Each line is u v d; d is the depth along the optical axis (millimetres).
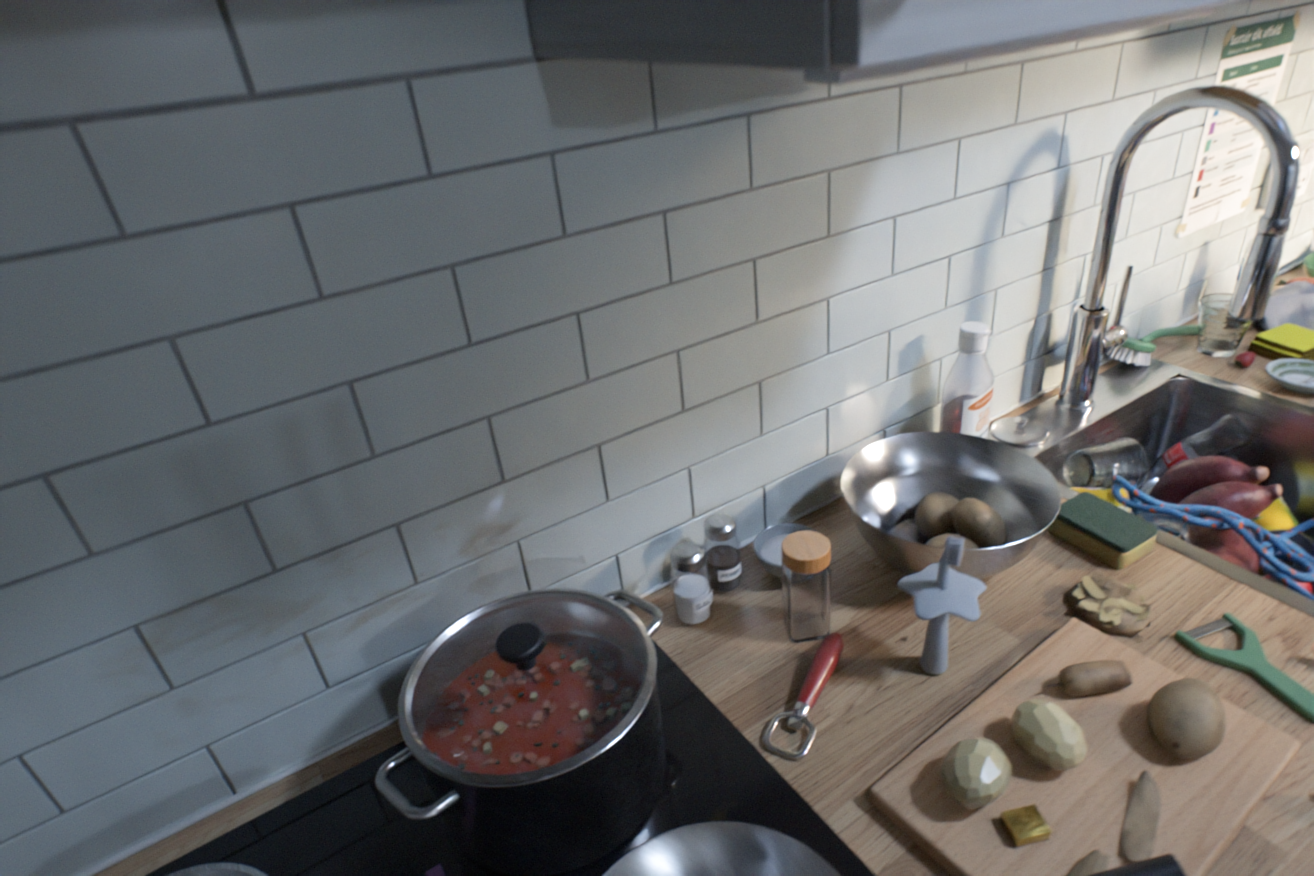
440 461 688
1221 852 583
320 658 696
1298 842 595
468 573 749
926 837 602
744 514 937
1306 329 1265
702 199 735
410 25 545
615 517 826
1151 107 942
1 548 530
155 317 528
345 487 648
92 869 650
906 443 965
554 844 590
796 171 783
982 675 755
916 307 968
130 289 514
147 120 486
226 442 583
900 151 853
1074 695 697
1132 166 1117
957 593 706
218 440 579
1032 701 659
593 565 838
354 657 715
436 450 681
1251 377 1209
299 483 629
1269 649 754
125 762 634
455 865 627
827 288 870
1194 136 1179
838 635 778
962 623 815
